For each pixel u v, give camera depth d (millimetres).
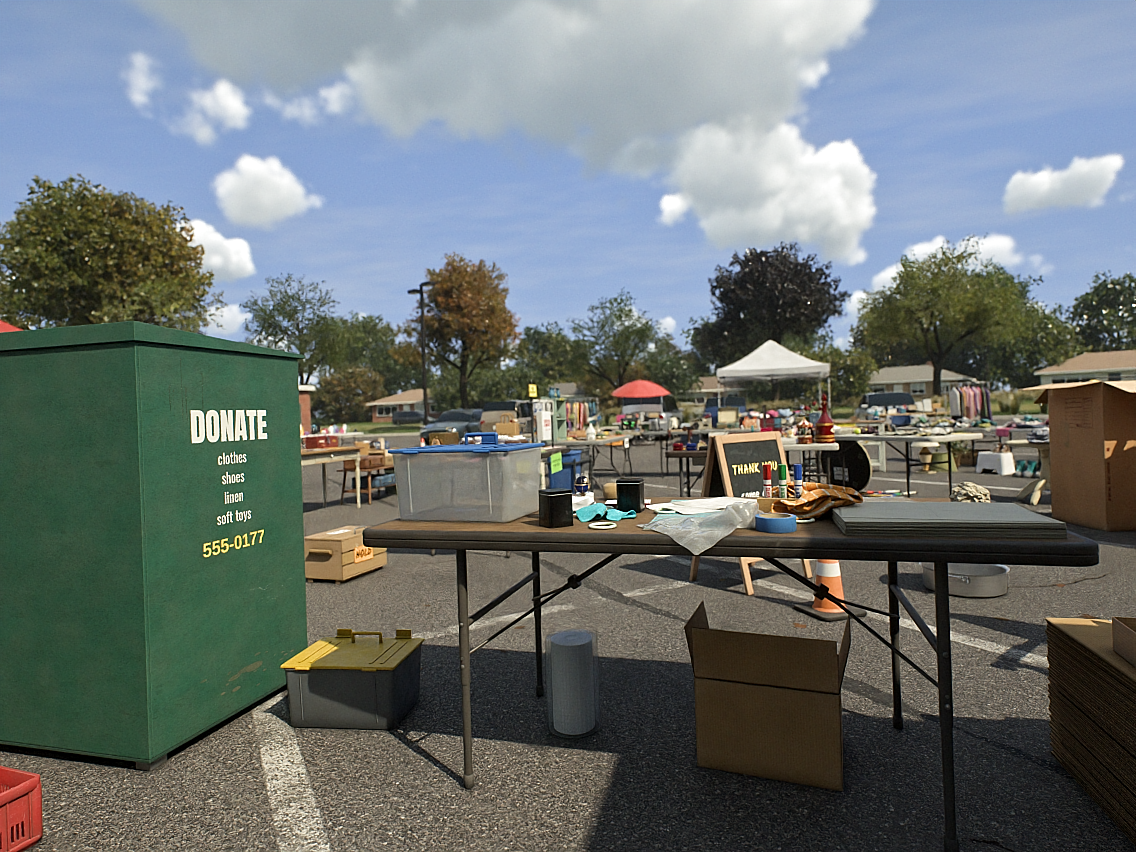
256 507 2447
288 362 2635
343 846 1636
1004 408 36103
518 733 2180
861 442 10258
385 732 2221
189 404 2178
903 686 2447
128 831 1734
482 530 1812
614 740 2112
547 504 1815
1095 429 5220
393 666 2219
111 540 2034
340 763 2031
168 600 2081
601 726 2209
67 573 2085
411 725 2264
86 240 32361
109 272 33695
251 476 2428
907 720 2185
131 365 2002
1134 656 1574
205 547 2221
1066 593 3552
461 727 2236
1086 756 1754
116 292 33117
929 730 2115
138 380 2004
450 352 48305
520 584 2289
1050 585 3712
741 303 45169
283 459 2591
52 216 32281
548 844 1614
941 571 1525
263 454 2489
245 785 1929
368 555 4488
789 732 1841
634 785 1855
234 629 2331
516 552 5075
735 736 1898
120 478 2020
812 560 4487
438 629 3283
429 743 2134
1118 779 1615
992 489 7784
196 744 2189
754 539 1585
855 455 7680
